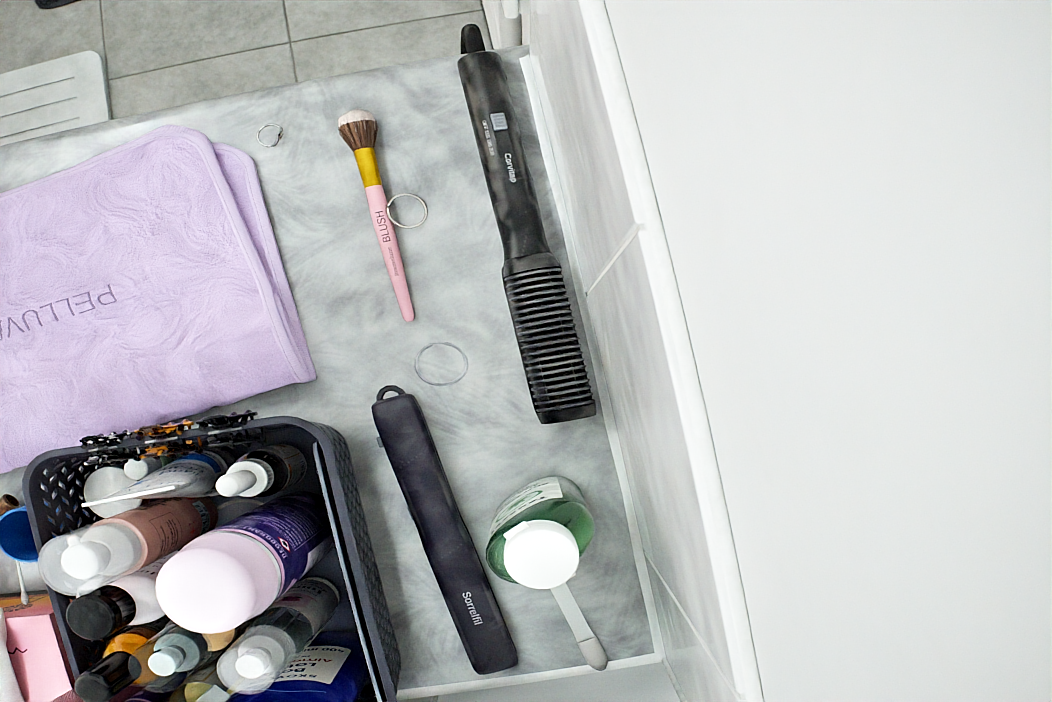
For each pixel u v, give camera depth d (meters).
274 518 0.507
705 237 0.266
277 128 0.633
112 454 0.520
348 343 0.627
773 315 0.213
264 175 0.632
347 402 0.626
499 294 0.628
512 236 0.605
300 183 0.632
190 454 0.575
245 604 0.411
